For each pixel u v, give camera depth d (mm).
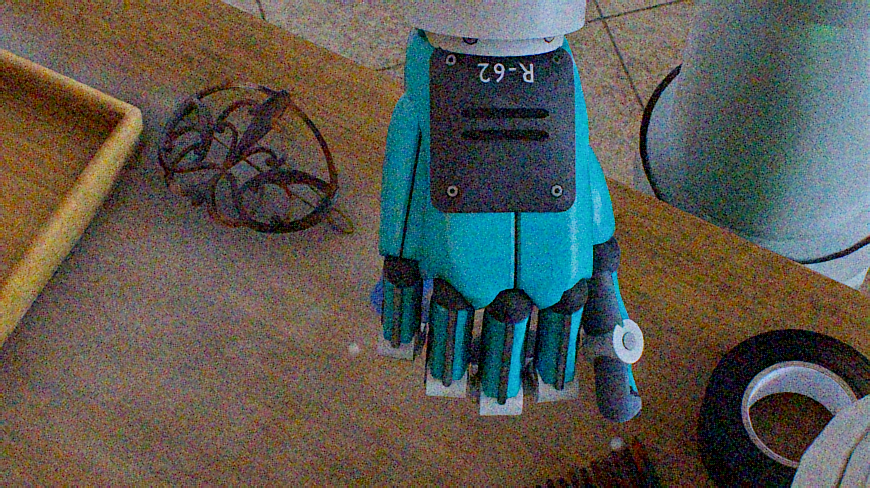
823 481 305
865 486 293
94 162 689
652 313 687
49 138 714
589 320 466
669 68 1881
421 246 448
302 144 723
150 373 668
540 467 652
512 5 432
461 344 459
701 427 650
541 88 442
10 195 700
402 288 451
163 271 691
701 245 703
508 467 652
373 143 724
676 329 683
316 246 698
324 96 735
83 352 672
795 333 661
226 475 648
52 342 674
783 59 802
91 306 682
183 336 677
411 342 464
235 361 672
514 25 433
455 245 443
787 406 668
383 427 659
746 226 909
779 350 657
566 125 446
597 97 1860
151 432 656
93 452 651
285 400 664
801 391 668
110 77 738
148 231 700
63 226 678
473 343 498
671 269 697
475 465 652
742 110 844
